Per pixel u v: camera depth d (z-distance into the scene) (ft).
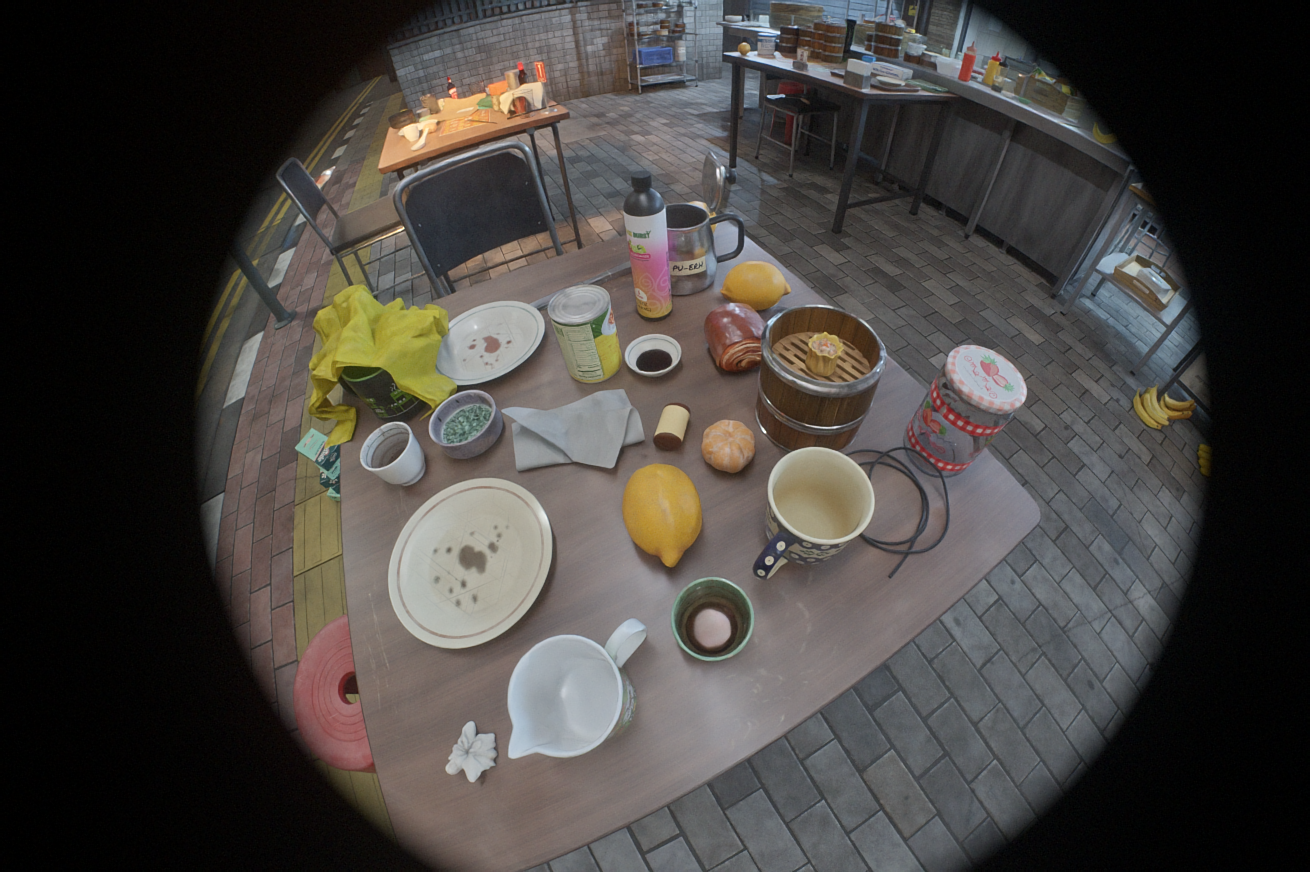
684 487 1.266
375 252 7.513
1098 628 3.254
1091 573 3.593
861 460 1.562
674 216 2.125
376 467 1.423
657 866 2.403
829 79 5.688
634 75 14.672
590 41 12.924
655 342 1.882
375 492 1.476
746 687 1.116
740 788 2.745
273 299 5.888
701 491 1.490
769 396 1.444
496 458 1.572
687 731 1.048
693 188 8.518
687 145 10.301
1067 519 3.972
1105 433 4.668
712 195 1.854
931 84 6.013
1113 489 4.161
